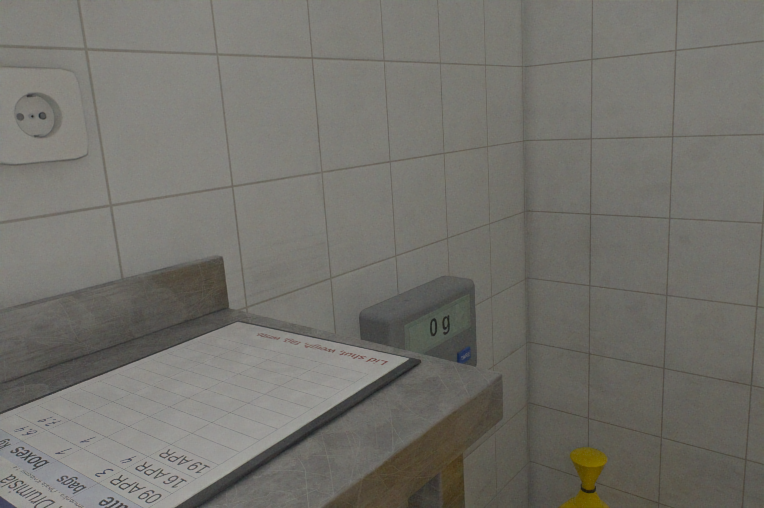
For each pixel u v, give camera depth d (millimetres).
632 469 1296
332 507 335
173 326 641
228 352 545
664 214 1150
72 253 590
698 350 1162
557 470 1414
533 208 1317
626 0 1115
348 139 875
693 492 1224
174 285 638
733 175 1065
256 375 491
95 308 575
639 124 1145
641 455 1277
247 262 755
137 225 639
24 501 341
